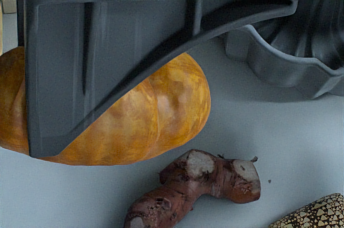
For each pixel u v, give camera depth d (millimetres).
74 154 270
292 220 547
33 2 207
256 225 561
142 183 566
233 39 570
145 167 574
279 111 618
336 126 619
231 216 562
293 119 616
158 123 283
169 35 246
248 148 595
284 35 641
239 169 542
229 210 565
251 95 622
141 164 575
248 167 547
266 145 599
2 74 268
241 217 563
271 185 581
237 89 623
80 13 231
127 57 246
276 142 602
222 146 593
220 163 547
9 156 561
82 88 248
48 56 237
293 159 596
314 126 615
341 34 651
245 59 599
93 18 219
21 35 303
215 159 550
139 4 235
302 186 584
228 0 244
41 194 549
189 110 291
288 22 634
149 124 274
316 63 529
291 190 581
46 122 252
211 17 241
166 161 579
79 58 241
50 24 230
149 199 523
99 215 548
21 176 554
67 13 229
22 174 555
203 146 590
